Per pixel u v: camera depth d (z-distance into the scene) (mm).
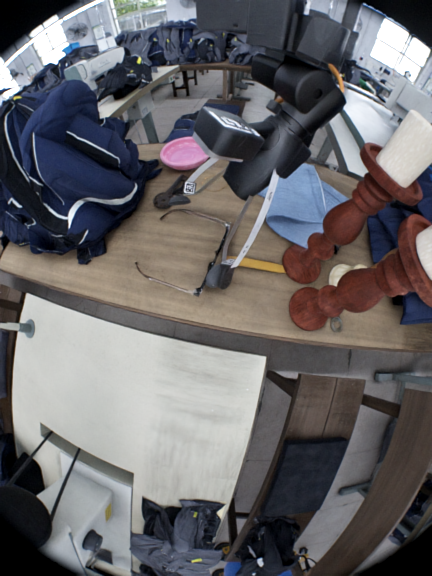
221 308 299
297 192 348
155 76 663
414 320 227
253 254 323
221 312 297
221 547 521
